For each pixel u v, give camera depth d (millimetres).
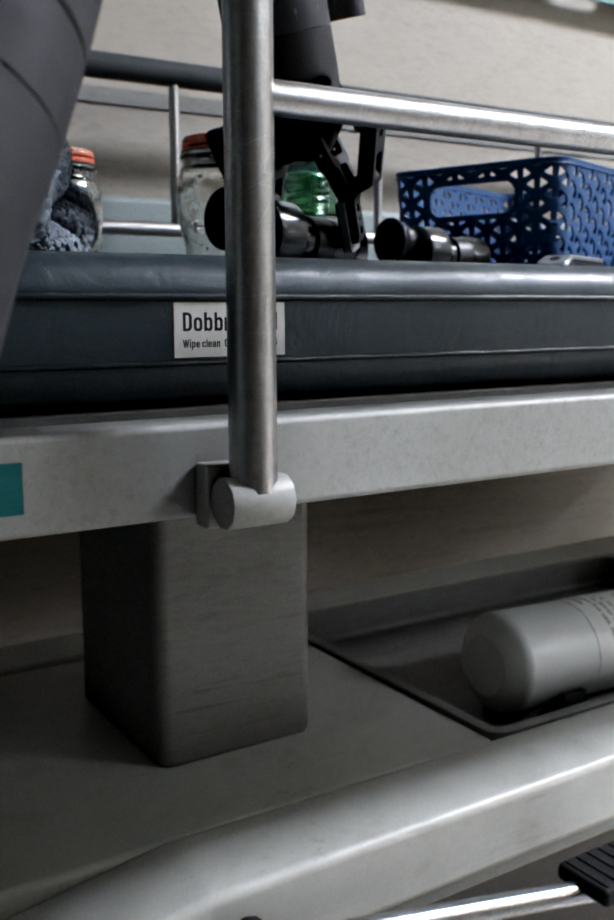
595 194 1018
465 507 1725
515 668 946
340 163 715
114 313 519
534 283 679
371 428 577
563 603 1022
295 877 669
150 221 1330
